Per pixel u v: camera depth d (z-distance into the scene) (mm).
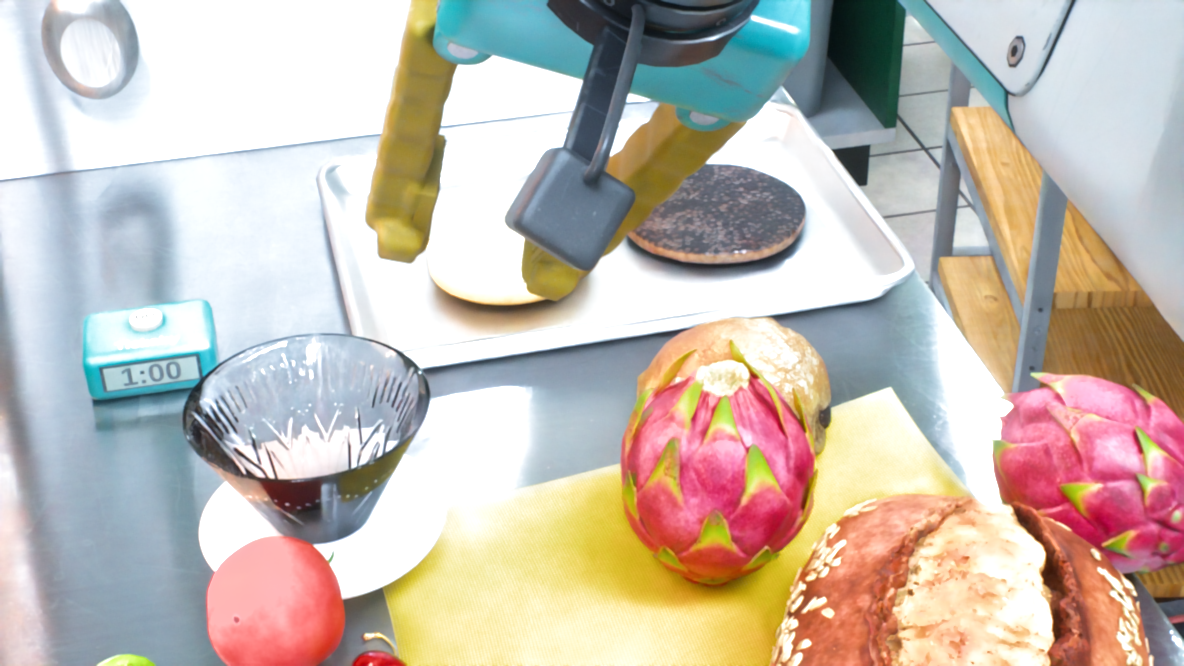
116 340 971
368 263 1086
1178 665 785
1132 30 206
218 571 767
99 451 937
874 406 949
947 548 718
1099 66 212
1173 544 779
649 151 562
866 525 748
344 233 1094
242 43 1172
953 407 949
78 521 889
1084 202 214
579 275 622
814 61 2848
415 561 824
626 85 433
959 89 2181
